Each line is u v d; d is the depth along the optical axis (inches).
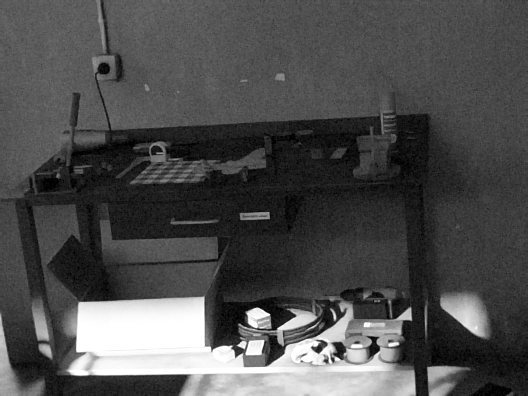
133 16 142.15
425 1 135.94
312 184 120.54
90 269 143.27
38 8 143.74
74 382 153.00
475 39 136.45
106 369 133.26
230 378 149.91
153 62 143.66
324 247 148.08
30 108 148.27
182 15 141.13
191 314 132.40
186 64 143.07
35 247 129.58
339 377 147.24
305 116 142.83
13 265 156.08
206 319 133.93
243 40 140.95
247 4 139.42
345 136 139.89
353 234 146.87
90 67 145.18
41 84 146.96
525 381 141.23
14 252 155.41
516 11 134.63
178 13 141.13
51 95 147.23
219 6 140.04
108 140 143.22
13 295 157.59
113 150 143.90
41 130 149.02
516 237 143.58
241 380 149.02
